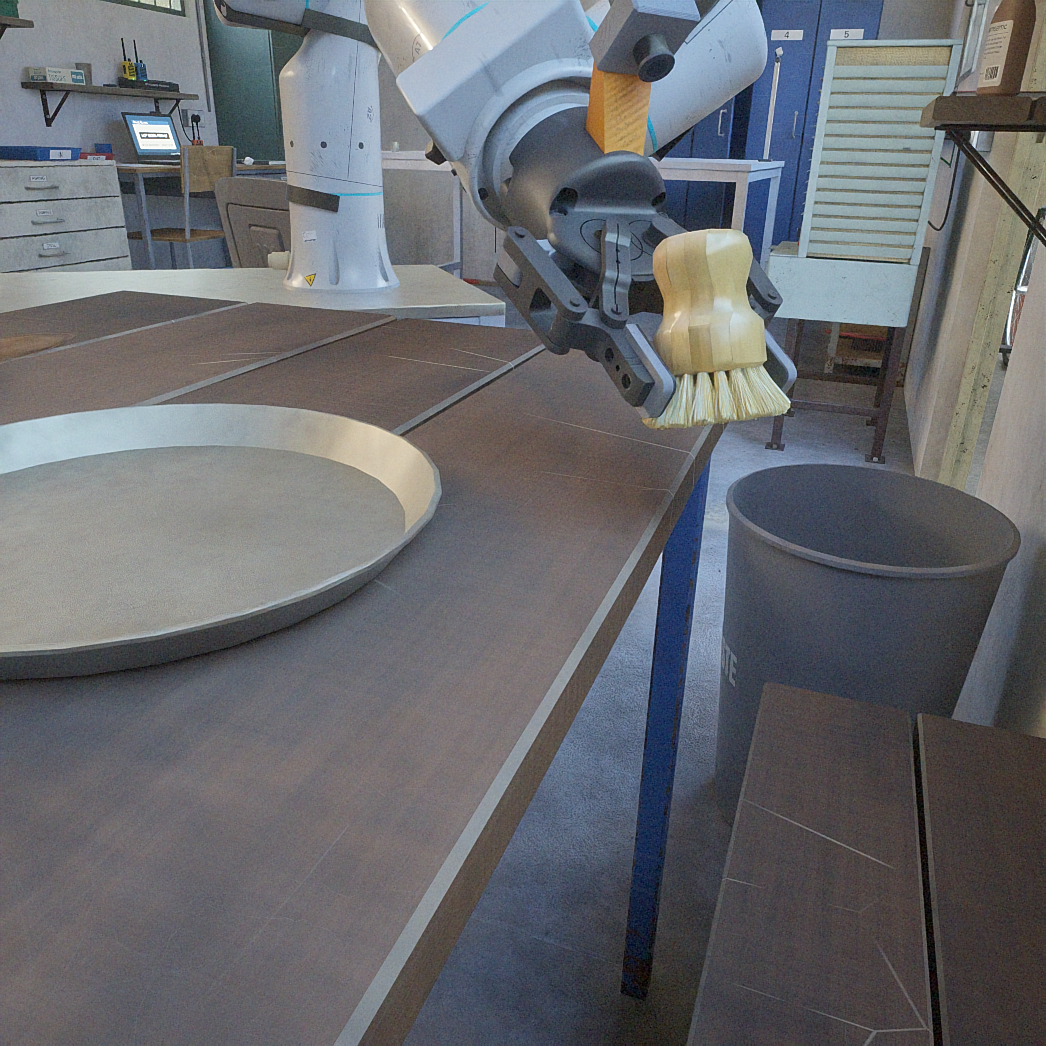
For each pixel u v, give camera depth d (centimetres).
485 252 605.1
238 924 18.8
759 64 56.9
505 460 46.7
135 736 24.5
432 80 42.8
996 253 221.6
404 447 41.9
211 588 31.9
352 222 112.3
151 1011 16.9
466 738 24.8
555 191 41.1
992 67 106.0
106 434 45.3
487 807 22.5
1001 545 108.4
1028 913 57.2
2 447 42.4
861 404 336.2
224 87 515.4
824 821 64.7
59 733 24.6
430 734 24.9
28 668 25.6
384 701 26.4
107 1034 16.4
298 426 46.3
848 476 126.0
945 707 107.5
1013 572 121.1
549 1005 98.5
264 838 21.1
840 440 293.7
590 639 30.4
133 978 17.5
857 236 253.4
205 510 38.5
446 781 23.1
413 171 601.1
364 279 114.7
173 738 24.5
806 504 127.8
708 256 35.2
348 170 109.7
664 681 82.2
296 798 22.4
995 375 385.9
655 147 59.4
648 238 41.9
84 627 29.2
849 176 250.0
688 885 115.0
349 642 29.4
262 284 118.9
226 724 25.1
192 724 25.1
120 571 33.0
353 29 104.1
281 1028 16.6
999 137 216.2
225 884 19.8
